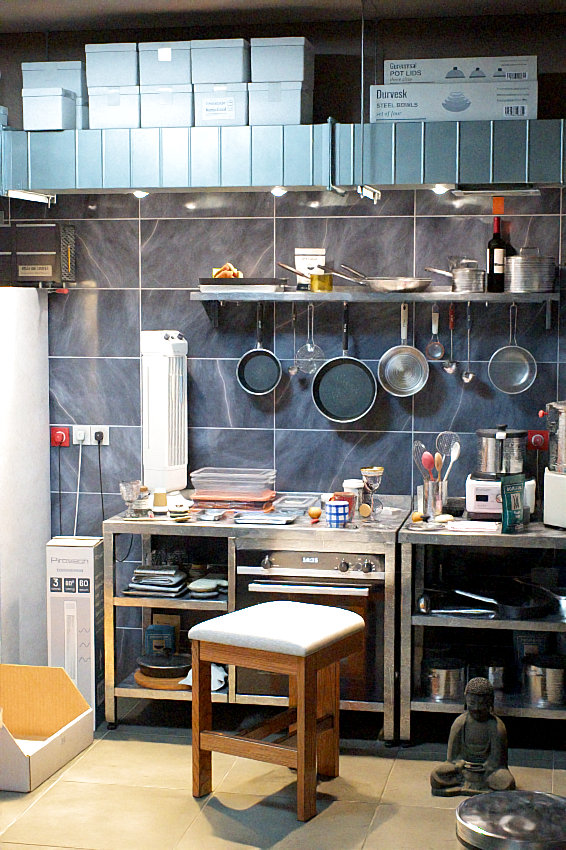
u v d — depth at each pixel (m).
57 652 5.883
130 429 6.387
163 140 5.306
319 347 6.091
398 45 5.459
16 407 6.034
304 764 4.864
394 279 5.809
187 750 5.646
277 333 6.215
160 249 6.284
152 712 6.153
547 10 5.287
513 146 5.058
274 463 6.271
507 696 5.727
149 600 5.823
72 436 6.444
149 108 5.316
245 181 5.259
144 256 6.301
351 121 5.521
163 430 6.101
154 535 6.409
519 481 5.607
